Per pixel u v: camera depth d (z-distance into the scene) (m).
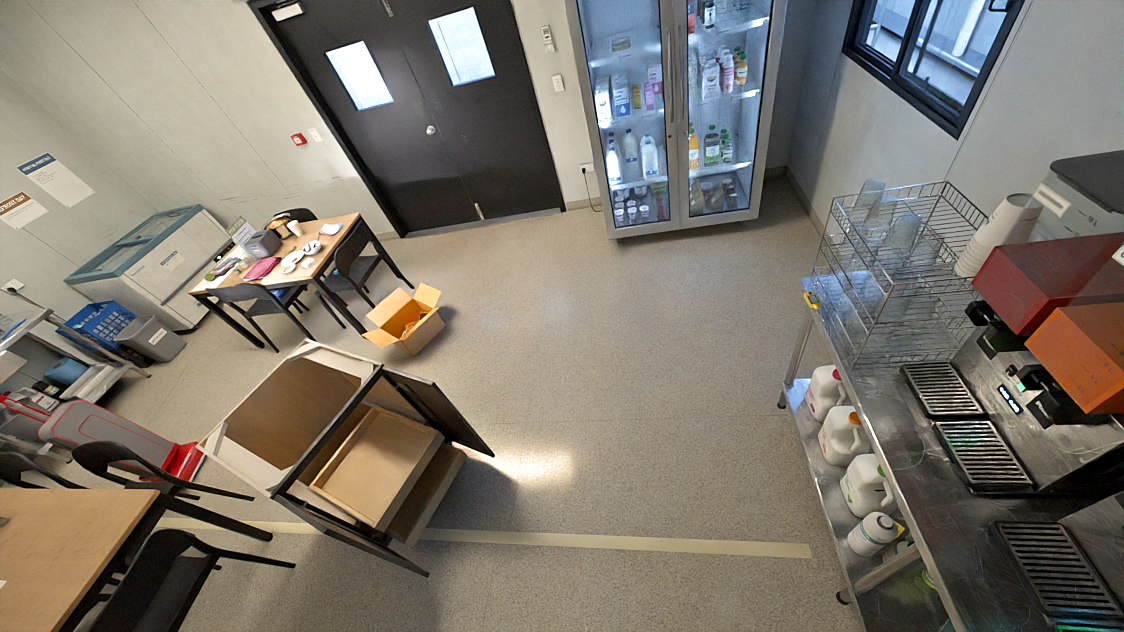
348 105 3.439
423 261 3.954
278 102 3.405
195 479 2.760
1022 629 0.791
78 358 3.654
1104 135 1.056
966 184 1.524
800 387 1.930
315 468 2.234
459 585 1.907
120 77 3.374
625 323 2.766
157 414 3.346
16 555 1.751
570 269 3.310
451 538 2.063
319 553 2.184
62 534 1.768
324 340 3.475
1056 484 0.867
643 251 3.238
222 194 4.183
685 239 3.212
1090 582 0.778
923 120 1.720
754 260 2.871
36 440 3.145
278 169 3.895
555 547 1.917
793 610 1.559
